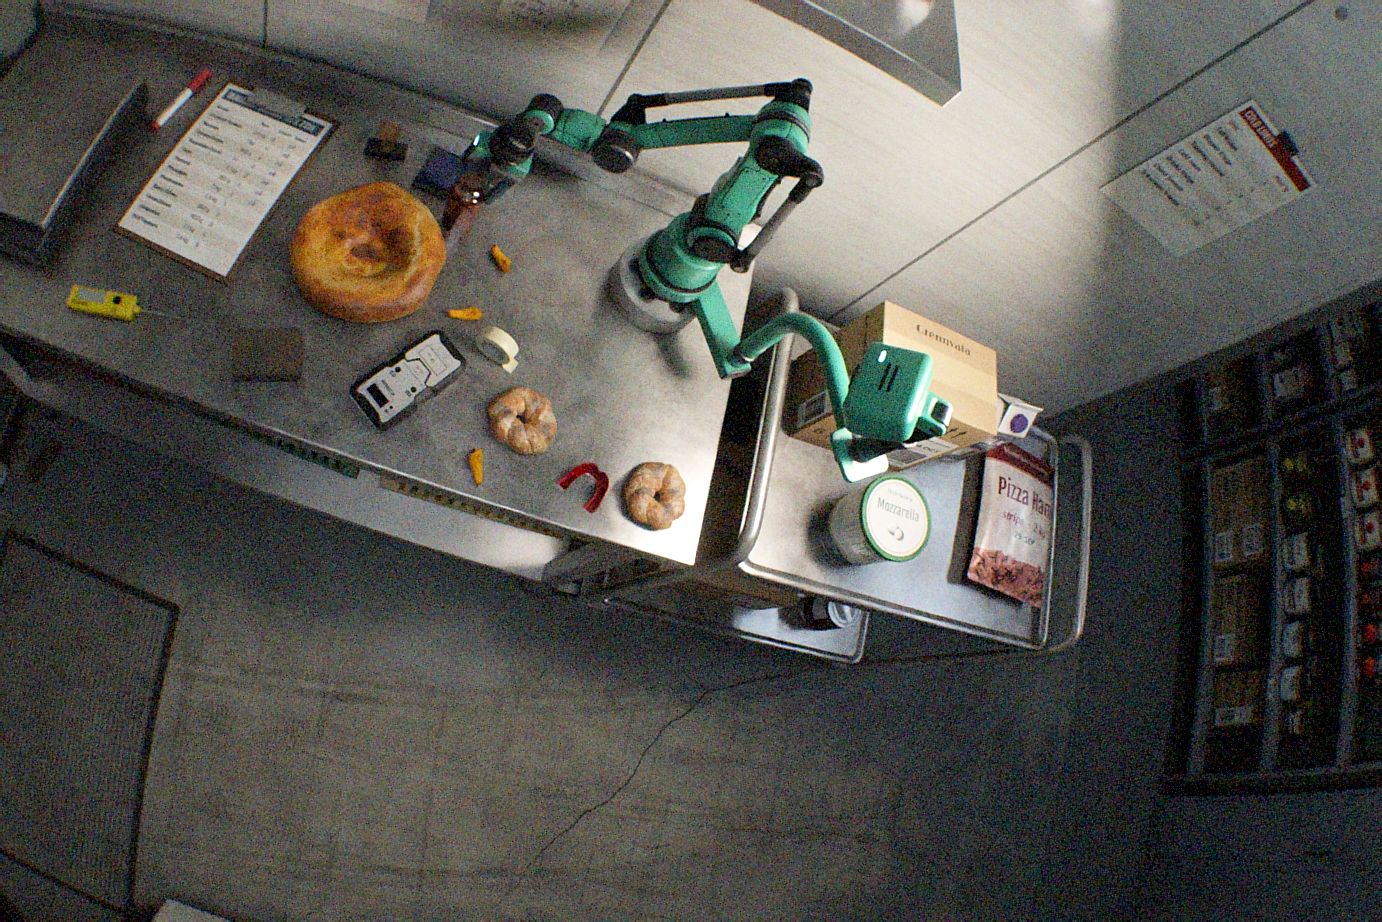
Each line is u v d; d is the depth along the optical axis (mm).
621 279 1088
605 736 1817
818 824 1977
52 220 737
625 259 1098
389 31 914
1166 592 2897
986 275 1204
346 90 1010
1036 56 764
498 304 1053
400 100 1026
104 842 1212
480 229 1069
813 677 2088
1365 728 1990
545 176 1135
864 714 2124
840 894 1944
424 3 857
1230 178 815
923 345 1091
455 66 977
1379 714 1995
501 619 1793
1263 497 2655
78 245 803
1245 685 2506
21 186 702
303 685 1557
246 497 1607
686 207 1181
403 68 988
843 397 863
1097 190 943
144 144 872
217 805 1383
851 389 729
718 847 1849
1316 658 2312
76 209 790
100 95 776
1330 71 572
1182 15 619
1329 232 813
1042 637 1379
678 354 1148
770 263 1319
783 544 1198
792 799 1967
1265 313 1044
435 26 902
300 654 1573
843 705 2103
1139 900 2413
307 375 919
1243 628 2581
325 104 1012
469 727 1692
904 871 2045
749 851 1878
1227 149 771
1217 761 2590
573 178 1154
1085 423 2882
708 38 872
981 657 1541
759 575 1160
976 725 2281
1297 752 2316
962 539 1353
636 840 1771
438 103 1035
